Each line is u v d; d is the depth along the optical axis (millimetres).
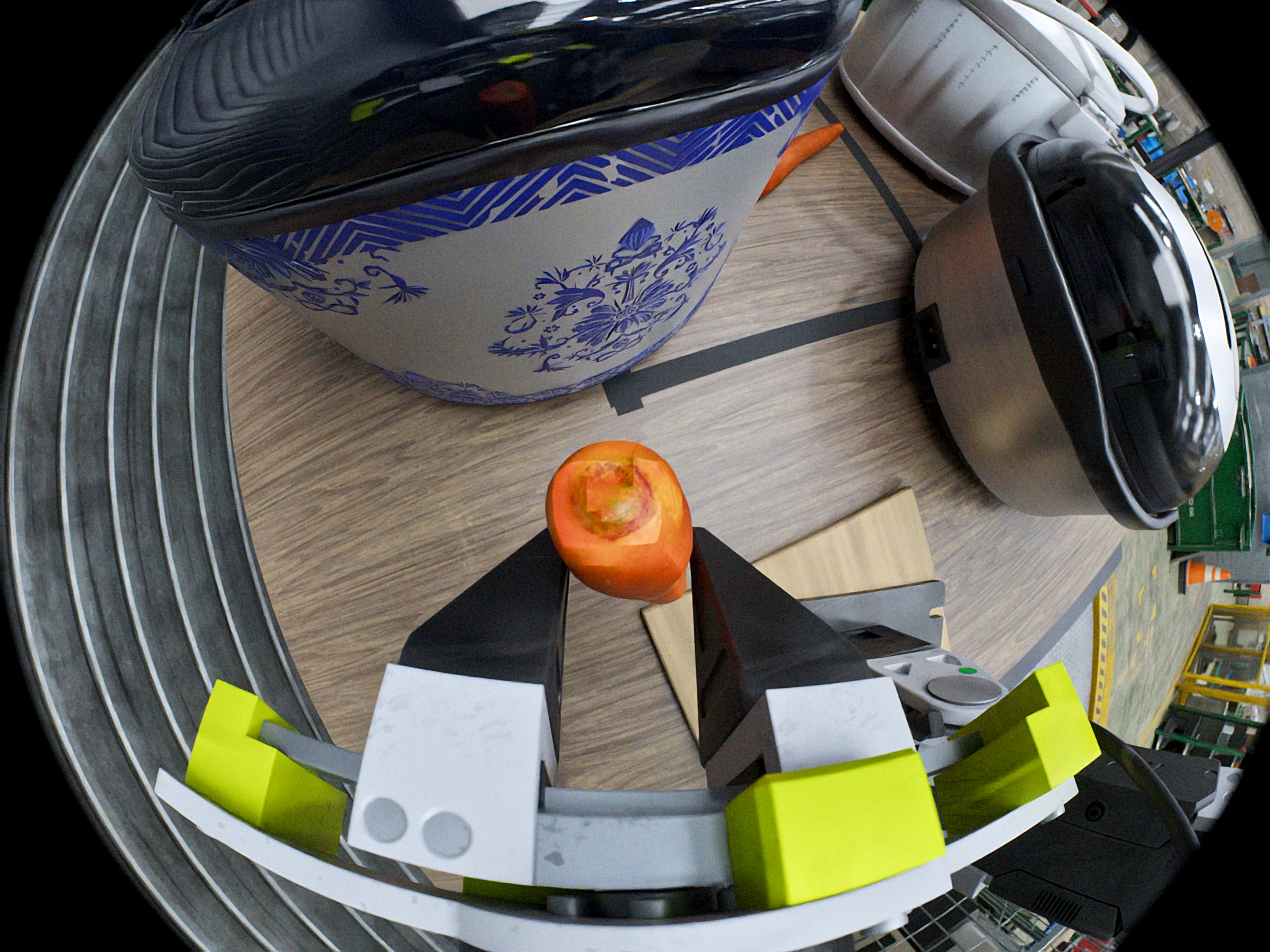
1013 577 316
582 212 90
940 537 306
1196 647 1551
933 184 338
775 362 297
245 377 247
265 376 250
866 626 272
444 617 73
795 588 276
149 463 255
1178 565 1517
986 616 309
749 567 103
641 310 169
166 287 279
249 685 328
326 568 249
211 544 343
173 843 100
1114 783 56
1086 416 149
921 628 278
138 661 173
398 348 144
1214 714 903
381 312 111
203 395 367
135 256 205
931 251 263
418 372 178
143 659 183
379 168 55
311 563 248
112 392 196
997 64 157
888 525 288
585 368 209
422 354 150
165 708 186
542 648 71
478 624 73
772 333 298
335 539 252
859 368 305
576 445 277
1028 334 168
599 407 280
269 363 251
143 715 151
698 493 284
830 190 317
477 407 270
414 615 256
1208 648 1392
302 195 54
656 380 285
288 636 240
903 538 289
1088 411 147
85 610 123
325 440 255
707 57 55
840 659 74
